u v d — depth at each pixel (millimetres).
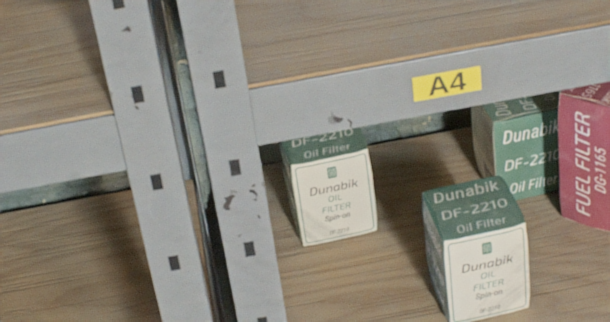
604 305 1391
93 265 1535
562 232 1485
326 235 1513
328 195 1485
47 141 1062
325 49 1090
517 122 1479
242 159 1091
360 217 1508
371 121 1091
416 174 1592
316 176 1470
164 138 1071
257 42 1110
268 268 1151
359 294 1448
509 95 1095
